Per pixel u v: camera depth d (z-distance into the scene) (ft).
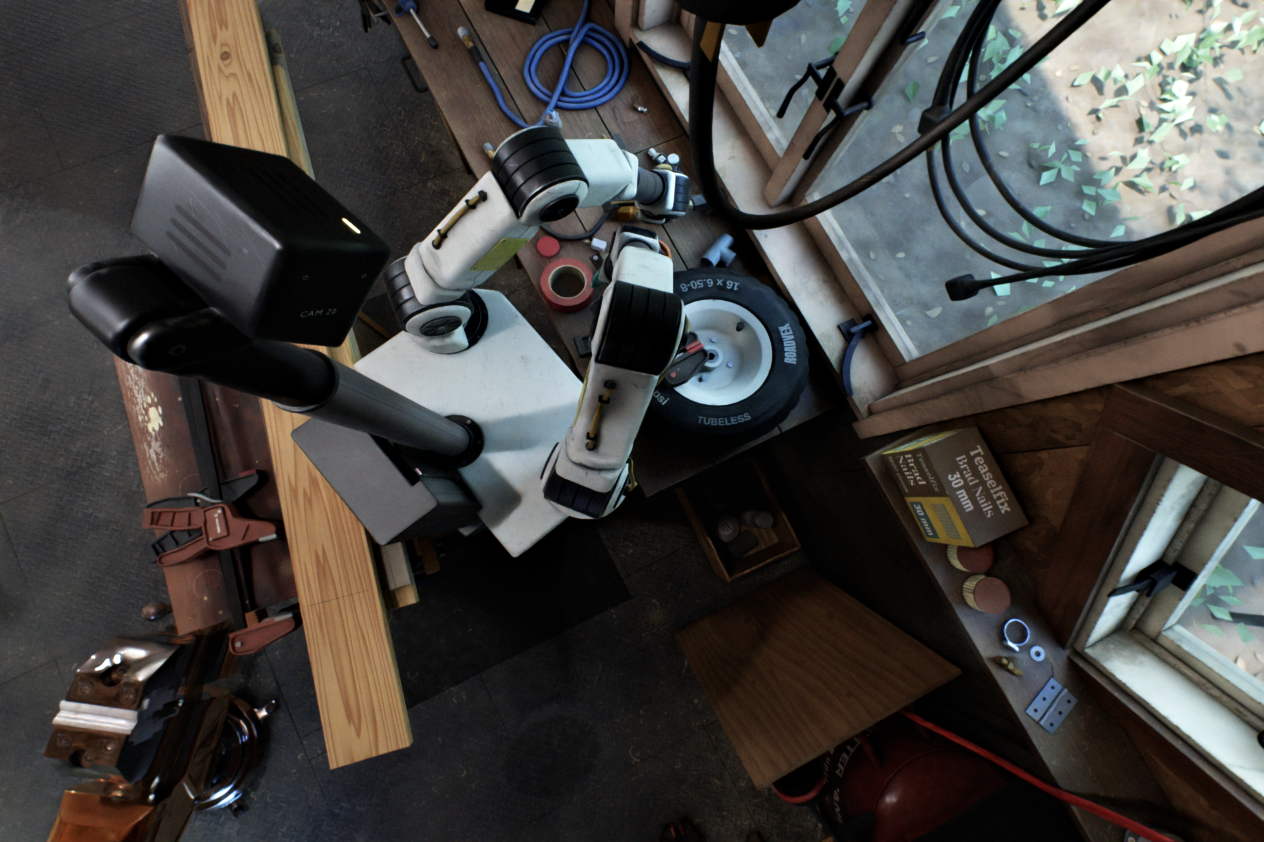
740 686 5.033
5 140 6.971
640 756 6.159
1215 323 1.642
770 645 5.420
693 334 3.419
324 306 0.968
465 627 6.286
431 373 2.886
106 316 0.809
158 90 7.218
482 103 4.272
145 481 3.633
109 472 6.347
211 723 5.331
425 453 2.659
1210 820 2.689
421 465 2.445
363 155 7.232
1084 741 2.916
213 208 0.829
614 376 1.895
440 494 2.346
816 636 5.257
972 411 2.769
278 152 3.833
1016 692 2.939
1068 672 2.974
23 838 5.668
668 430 3.476
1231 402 1.758
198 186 0.827
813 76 2.926
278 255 0.816
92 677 4.397
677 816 6.075
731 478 6.213
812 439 4.887
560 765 6.094
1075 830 3.294
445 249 2.246
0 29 7.234
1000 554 3.065
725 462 6.805
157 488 3.629
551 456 2.410
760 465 6.656
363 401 1.520
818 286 3.913
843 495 4.846
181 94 7.228
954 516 2.710
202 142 0.874
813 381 4.036
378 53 7.510
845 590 5.979
